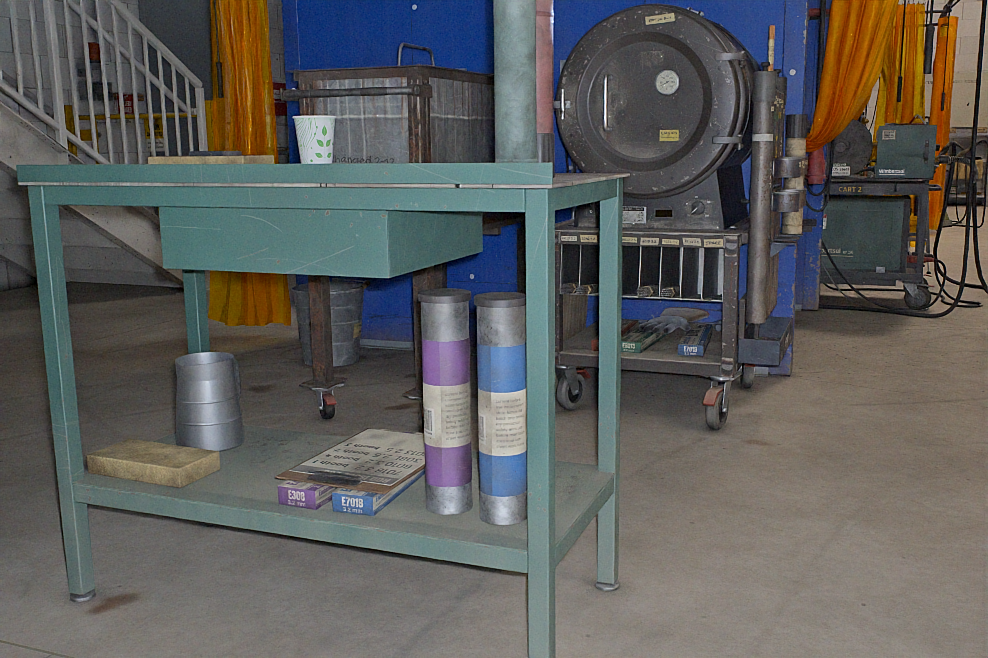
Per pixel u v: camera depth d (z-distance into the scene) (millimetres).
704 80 2786
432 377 1611
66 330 1801
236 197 1583
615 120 2908
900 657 1639
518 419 1578
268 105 8161
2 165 4506
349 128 2882
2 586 1948
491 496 1599
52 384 1805
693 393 3352
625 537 2148
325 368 3060
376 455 1845
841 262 5015
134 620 1801
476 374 3665
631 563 2016
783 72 3386
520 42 1396
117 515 2314
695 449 2748
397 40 3897
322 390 3071
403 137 2823
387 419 3085
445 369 1602
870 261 4964
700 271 3156
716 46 2749
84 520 1870
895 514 2258
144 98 6971
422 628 1758
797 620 1769
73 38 6338
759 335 3272
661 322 3216
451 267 3983
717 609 1814
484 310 1546
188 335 2165
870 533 2152
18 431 3007
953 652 1653
